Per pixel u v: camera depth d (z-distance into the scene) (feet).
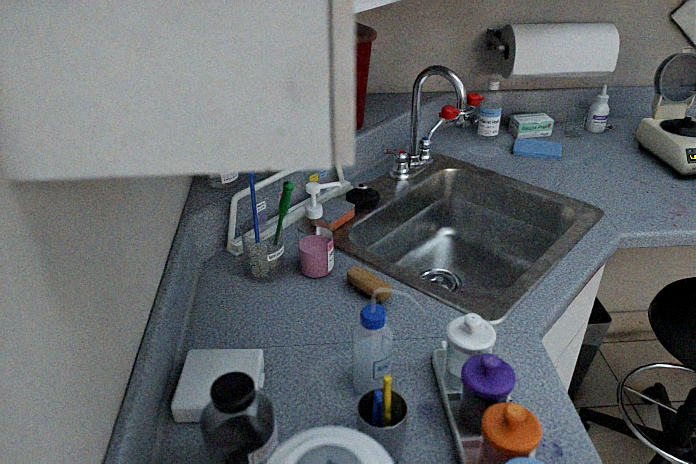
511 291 3.563
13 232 1.636
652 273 7.089
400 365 3.068
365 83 4.612
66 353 1.944
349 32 1.480
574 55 4.980
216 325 3.327
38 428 1.730
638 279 7.125
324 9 1.438
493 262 4.866
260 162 1.652
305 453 1.901
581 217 4.278
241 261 3.843
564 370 4.615
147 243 2.940
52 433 1.818
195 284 3.634
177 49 1.463
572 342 4.450
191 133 1.589
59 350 1.893
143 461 2.486
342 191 4.572
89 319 2.152
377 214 4.387
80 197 2.119
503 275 4.721
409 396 2.894
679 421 5.484
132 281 2.674
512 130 5.539
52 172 1.619
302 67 1.513
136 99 1.525
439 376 2.895
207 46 1.465
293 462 1.876
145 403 2.551
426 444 2.660
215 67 1.495
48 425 1.794
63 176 1.629
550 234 4.624
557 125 5.727
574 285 3.633
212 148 1.618
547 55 4.962
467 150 5.255
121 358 2.480
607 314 6.027
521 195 4.661
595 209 4.372
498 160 5.085
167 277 3.166
